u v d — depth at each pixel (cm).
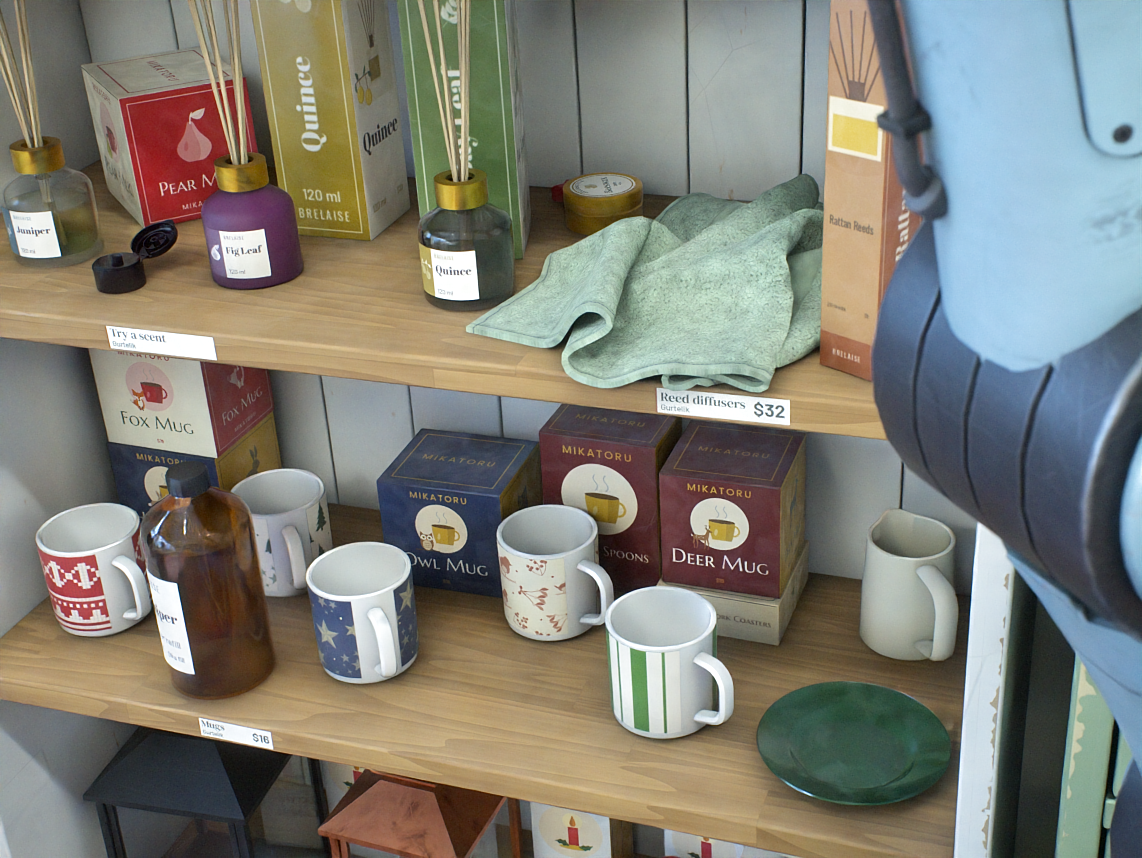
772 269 101.2
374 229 123.1
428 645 134.2
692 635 124.9
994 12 33.6
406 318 109.8
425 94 112.6
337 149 120.0
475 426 146.0
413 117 113.4
